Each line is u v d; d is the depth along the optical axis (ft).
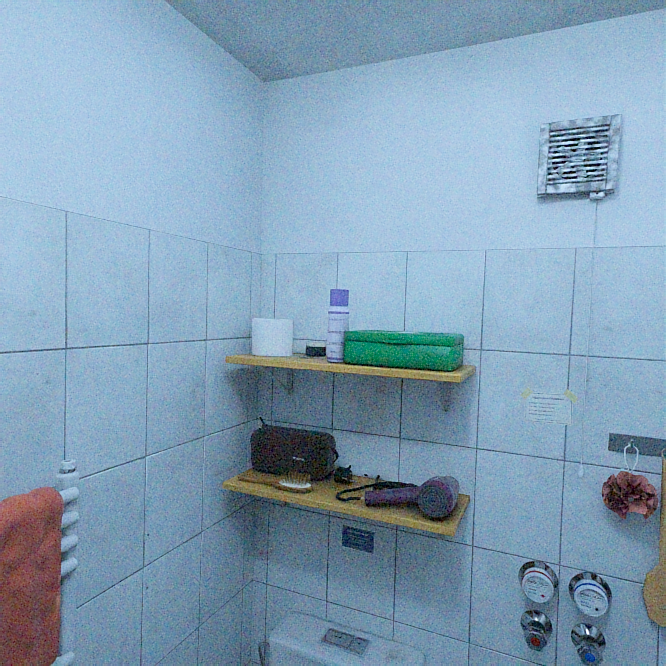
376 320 4.494
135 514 3.611
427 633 4.399
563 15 3.693
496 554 4.145
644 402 3.694
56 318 2.966
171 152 3.787
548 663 4.018
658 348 3.649
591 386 3.827
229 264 4.480
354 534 4.642
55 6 2.907
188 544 4.163
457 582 4.280
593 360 3.816
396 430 4.451
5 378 2.714
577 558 3.906
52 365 2.958
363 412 4.571
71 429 3.096
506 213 4.047
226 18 3.851
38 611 2.592
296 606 4.913
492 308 4.093
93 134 3.163
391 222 4.429
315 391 4.759
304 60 4.440
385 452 4.499
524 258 3.985
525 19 3.749
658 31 3.614
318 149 4.688
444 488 3.603
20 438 2.807
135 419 3.563
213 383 4.353
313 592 4.834
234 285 4.564
